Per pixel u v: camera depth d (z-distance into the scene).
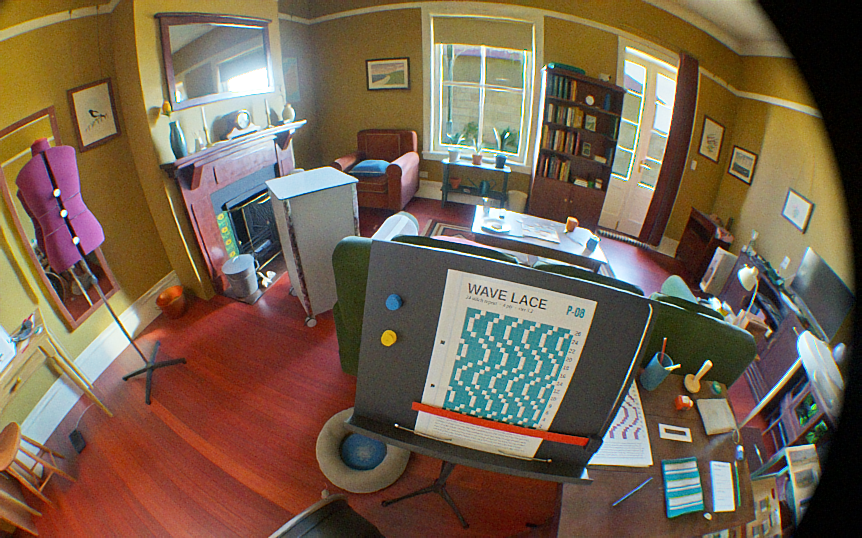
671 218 2.241
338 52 2.771
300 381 1.522
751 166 0.935
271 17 1.699
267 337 1.793
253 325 1.885
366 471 1.024
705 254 1.754
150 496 0.903
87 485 0.825
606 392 0.348
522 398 0.403
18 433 0.546
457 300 0.411
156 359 1.625
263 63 1.878
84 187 1.162
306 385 1.501
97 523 0.680
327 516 0.621
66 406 1.157
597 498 0.373
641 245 2.588
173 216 1.652
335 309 1.166
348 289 1.036
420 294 0.431
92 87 0.913
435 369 0.448
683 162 1.716
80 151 1.035
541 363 0.382
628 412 0.505
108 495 0.830
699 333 0.544
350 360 1.310
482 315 0.402
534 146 2.673
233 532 0.855
